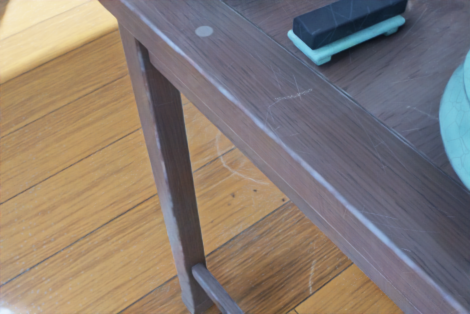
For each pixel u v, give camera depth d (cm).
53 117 140.0
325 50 34.8
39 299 107.4
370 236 28.1
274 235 115.5
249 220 118.1
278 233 115.8
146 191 123.9
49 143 134.3
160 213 120.0
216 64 36.0
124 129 136.4
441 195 28.8
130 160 129.9
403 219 27.9
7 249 115.0
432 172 29.8
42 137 135.6
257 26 38.7
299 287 107.6
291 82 34.7
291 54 36.5
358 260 39.4
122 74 149.8
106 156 130.9
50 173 128.1
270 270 110.3
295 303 105.5
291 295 106.6
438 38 37.3
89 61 153.9
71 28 164.4
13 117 140.6
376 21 36.1
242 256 112.5
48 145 133.8
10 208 121.9
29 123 139.1
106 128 136.9
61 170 128.6
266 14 39.5
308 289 107.3
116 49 156.9
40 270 111.6
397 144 31.1
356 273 109.1
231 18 39.3
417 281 26.4
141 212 120.3
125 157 130.6
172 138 65.7
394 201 28.6
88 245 115.2
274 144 32.1
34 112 141.5
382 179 29.6
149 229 117.4
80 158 130.8
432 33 37.7
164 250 114.0
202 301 101.9
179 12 39.9
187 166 71.3
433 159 30.4
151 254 113.4
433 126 32.0
